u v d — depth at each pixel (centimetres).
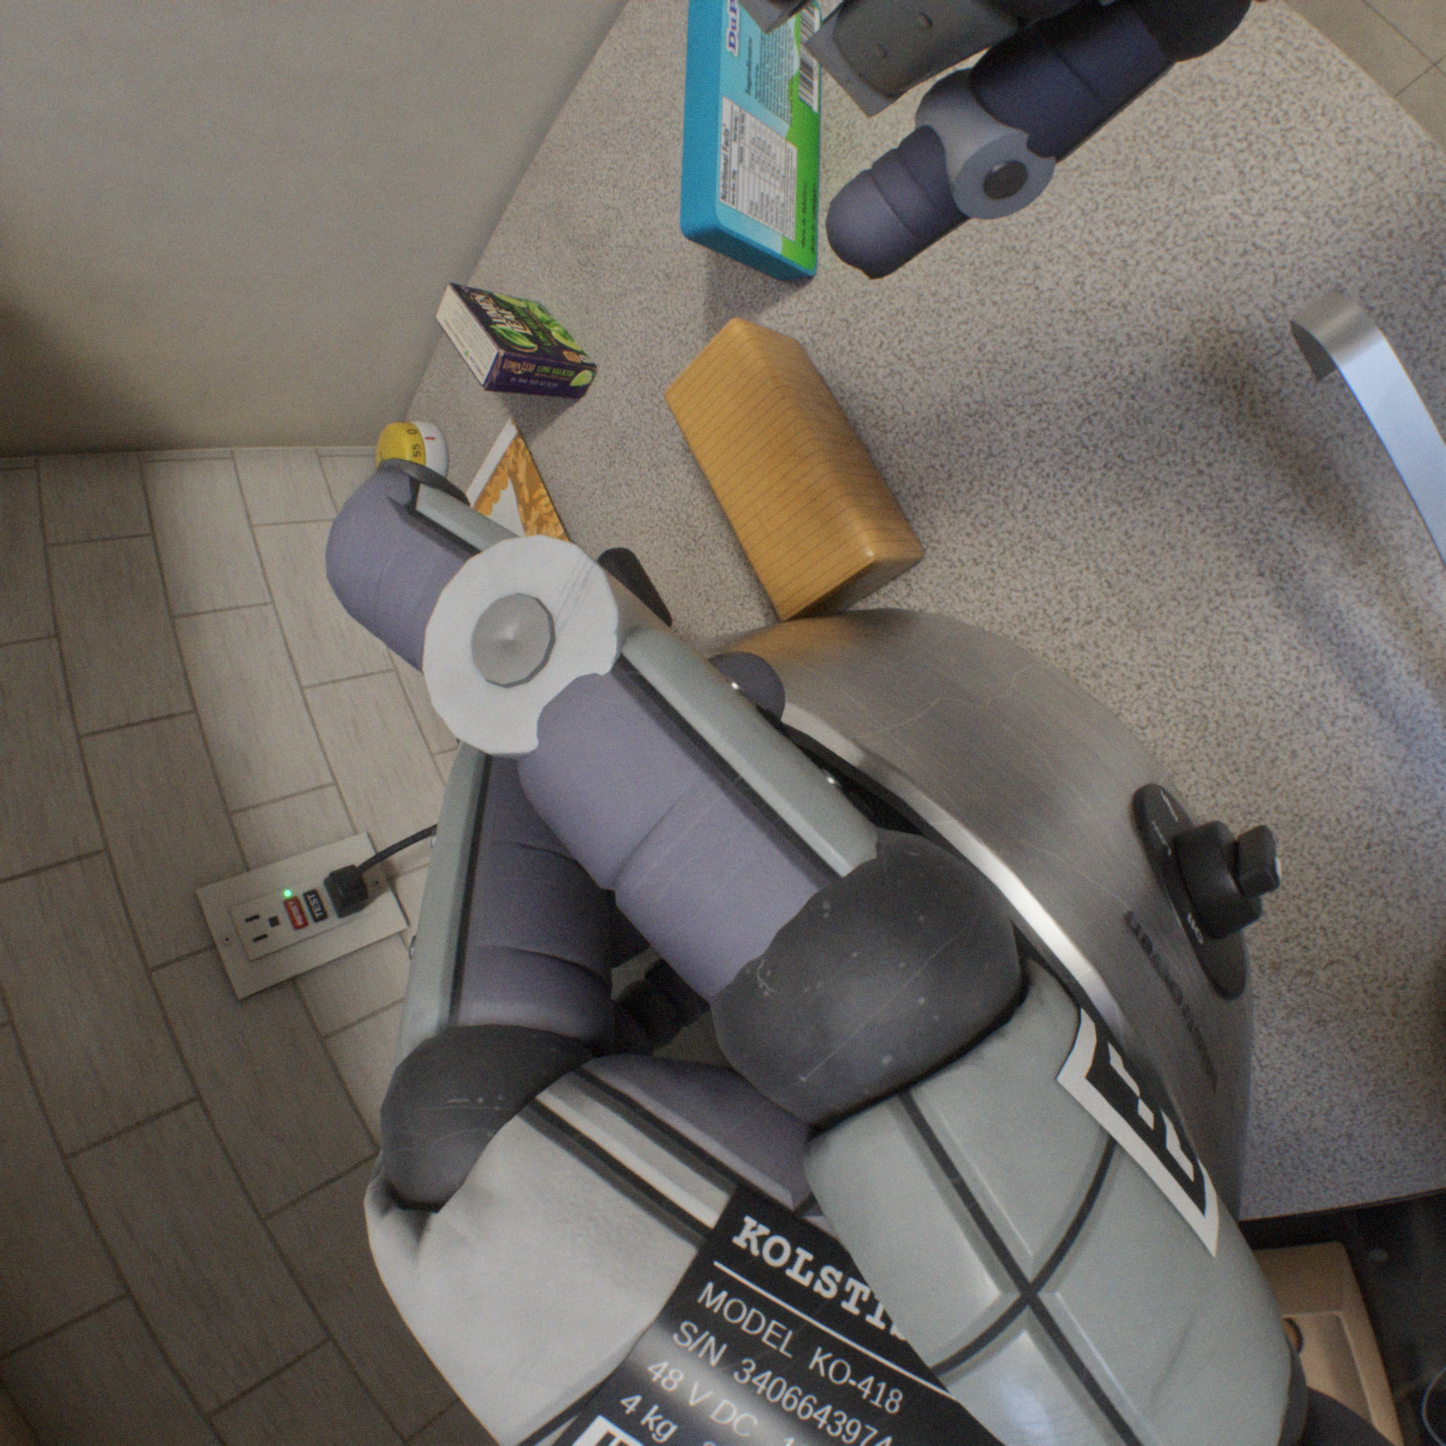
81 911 28.5
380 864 41.7
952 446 27.4
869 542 25.5
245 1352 23.2
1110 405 22.9
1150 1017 12.4
